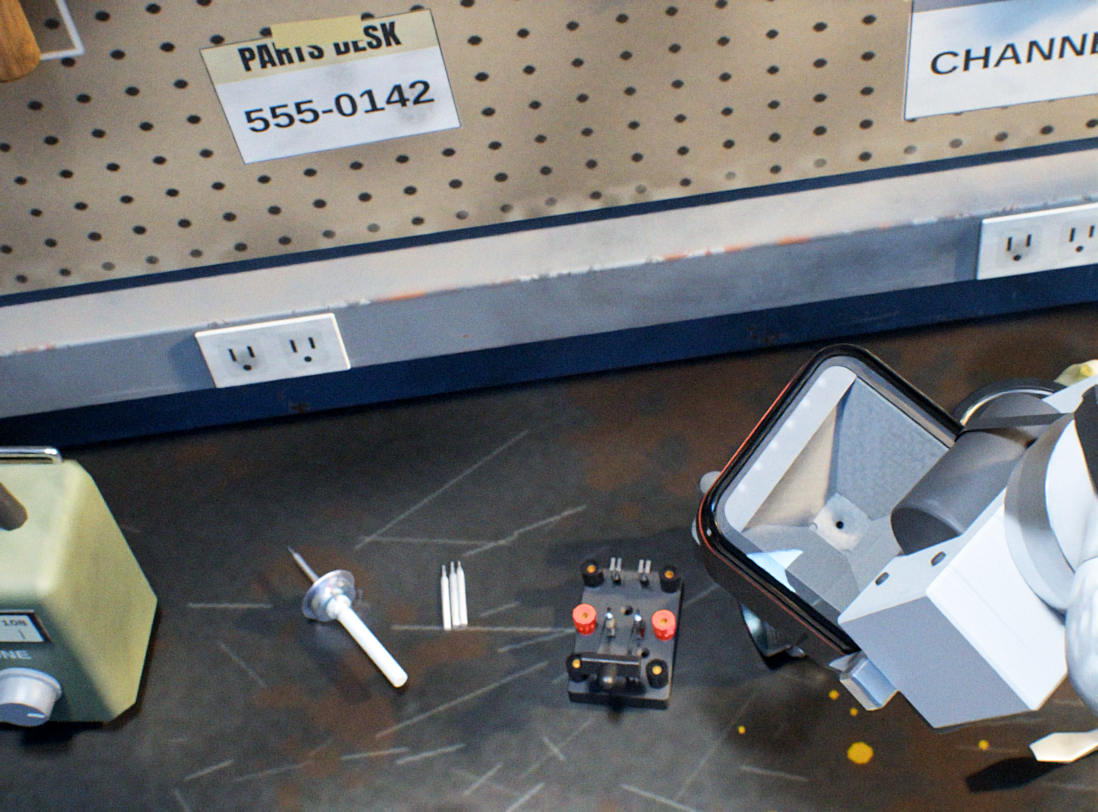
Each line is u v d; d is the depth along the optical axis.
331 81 0.980
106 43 0.947
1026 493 0.633
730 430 1.145
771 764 1.012
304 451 1.172
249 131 1.002
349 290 1.080
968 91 1.026
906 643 0.677
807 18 0.975
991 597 0.645
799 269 1.086
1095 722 1.006
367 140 1.015
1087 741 0.979
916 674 0.688
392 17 0.949
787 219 1.075
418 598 1.099
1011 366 1.150
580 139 1.030
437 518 1.131
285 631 1.096
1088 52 1.011
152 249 1.068
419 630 1.087
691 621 1.070
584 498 1.128
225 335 1.082
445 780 1.028
